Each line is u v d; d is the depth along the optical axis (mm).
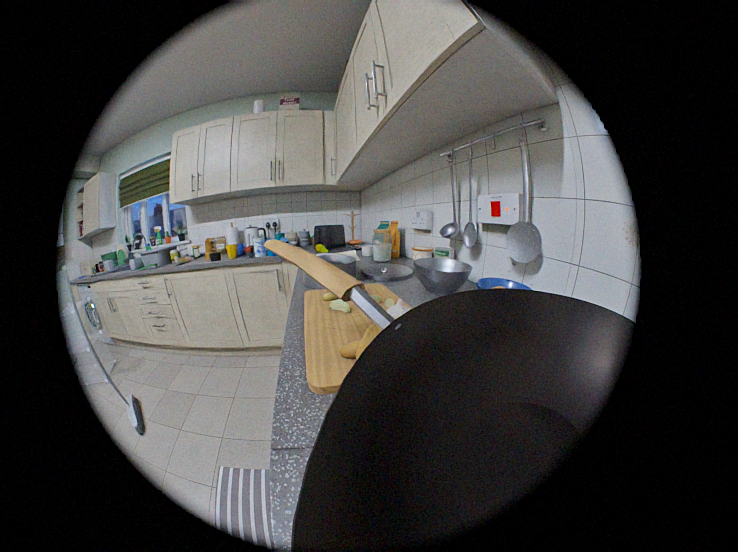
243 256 1228
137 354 1002
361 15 451
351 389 64
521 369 108
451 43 127
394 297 428
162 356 1116
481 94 239
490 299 142
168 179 1250
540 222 293
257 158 1214
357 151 732
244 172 1220
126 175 1026
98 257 1052
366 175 1153
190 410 718
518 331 126
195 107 1086
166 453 349
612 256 112
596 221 144
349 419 54
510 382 106
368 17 298
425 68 212
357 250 1285
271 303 1267
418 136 539
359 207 1811
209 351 1293
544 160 236
